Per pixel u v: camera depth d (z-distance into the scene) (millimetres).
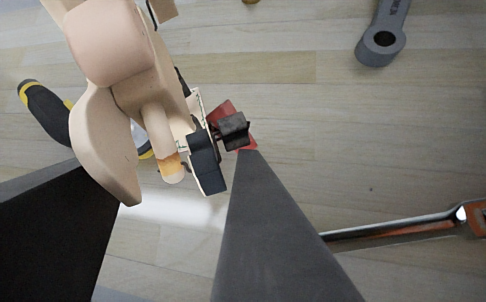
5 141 392
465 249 197
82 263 76
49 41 420
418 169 222
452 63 233
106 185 68
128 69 67
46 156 358
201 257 262
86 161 61
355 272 218
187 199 281
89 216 79
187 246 269
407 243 211
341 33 274
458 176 211
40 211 59
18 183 60
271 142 269
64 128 309
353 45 267
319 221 237
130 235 291
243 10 320
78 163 75
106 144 68
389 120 239
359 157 239
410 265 207
